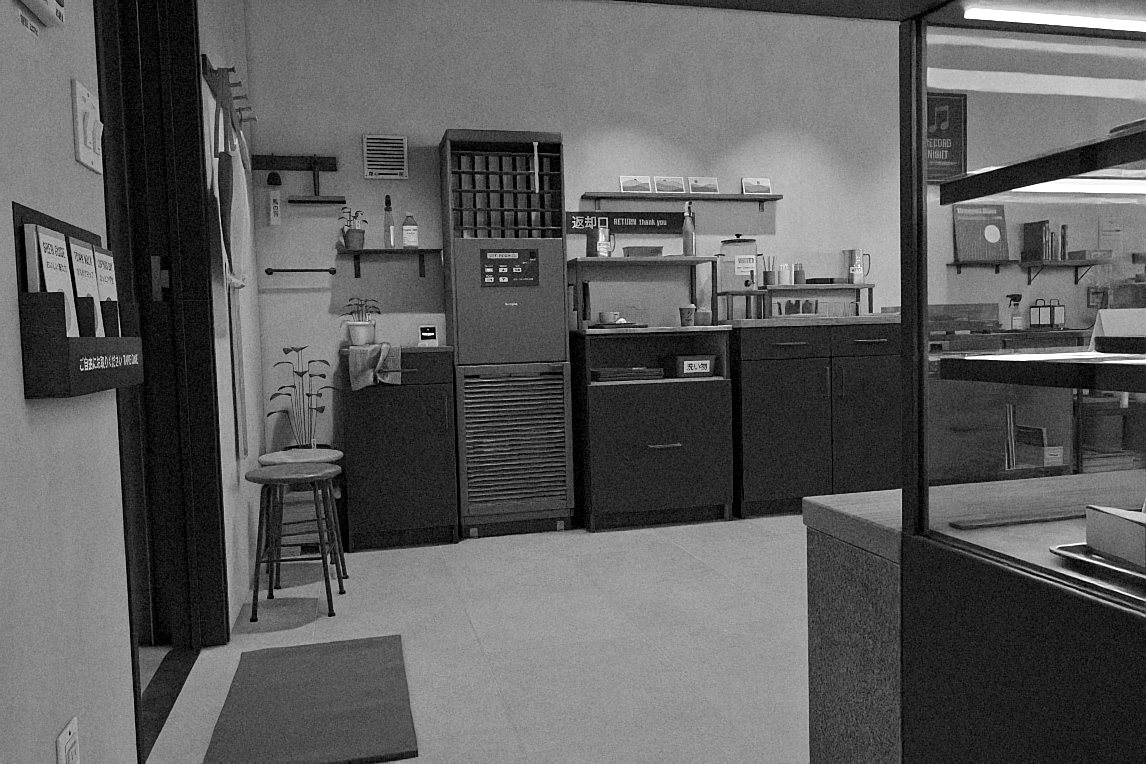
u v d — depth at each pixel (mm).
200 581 2433
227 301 2772
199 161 2380
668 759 1731
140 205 2461
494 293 3630
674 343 4158
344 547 3566
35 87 1132
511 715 1951
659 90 4084
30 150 1104
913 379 974
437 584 2997
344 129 3734
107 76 2406
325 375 3621
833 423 3959
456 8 3829
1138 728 705
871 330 3986
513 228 3666
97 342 1174
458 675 2189
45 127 1163
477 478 3640
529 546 3496
